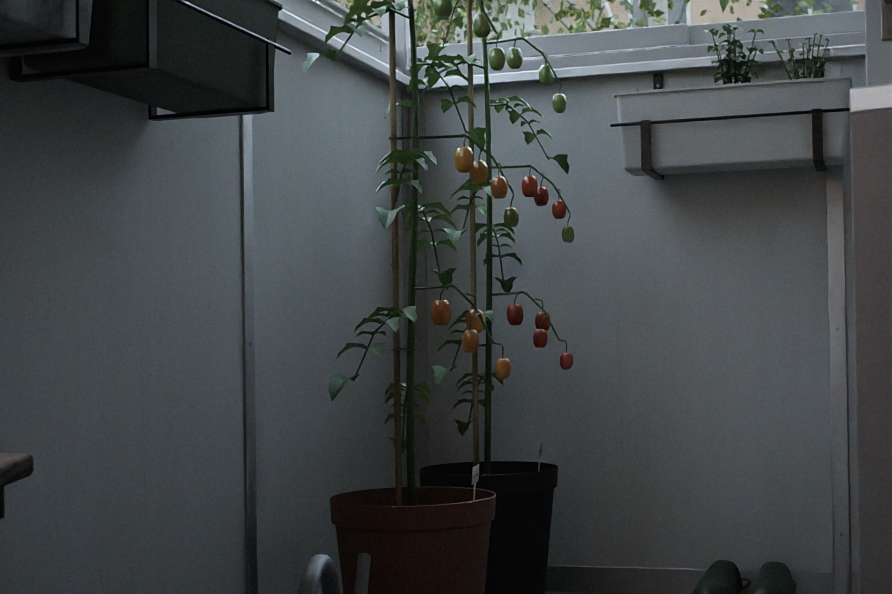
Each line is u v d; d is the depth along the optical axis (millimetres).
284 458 2760
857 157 1060
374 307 3279
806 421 3239
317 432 2927
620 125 3155
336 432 3031
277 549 2718
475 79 3453
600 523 3379
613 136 3385
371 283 3262
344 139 3113
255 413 2635
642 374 3355
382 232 3343
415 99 2586
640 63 3331
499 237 3466
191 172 2405
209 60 2034
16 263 1904
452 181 3504
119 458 2155
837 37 3237
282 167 2780
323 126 2994
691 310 3322
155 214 2281
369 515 2434
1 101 1878
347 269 3115
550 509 3030
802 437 3241
